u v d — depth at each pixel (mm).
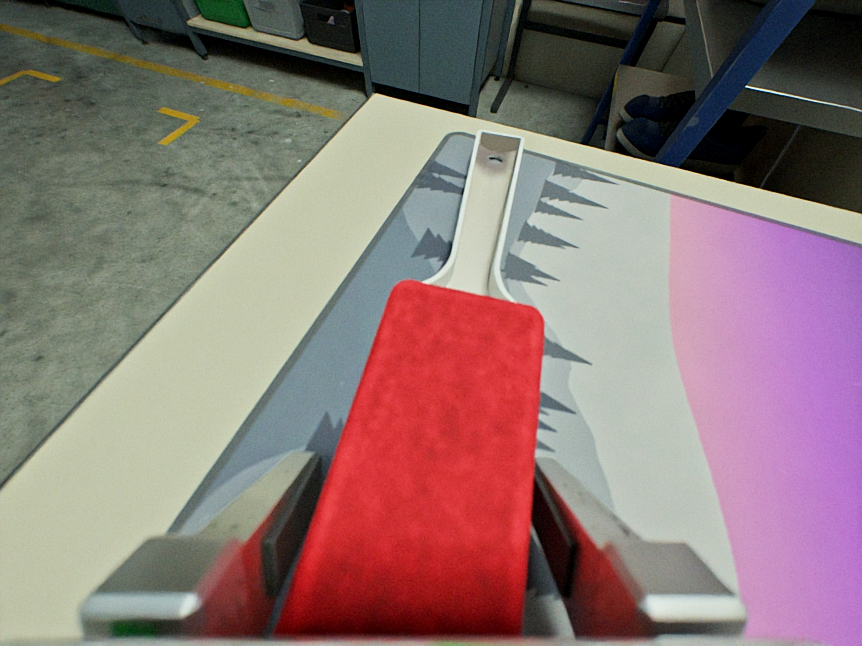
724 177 793
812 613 90
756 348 133
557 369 124
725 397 121
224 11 1756
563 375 123
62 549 92
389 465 73
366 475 72
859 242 174
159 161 1475
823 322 141
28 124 1569
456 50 1460
